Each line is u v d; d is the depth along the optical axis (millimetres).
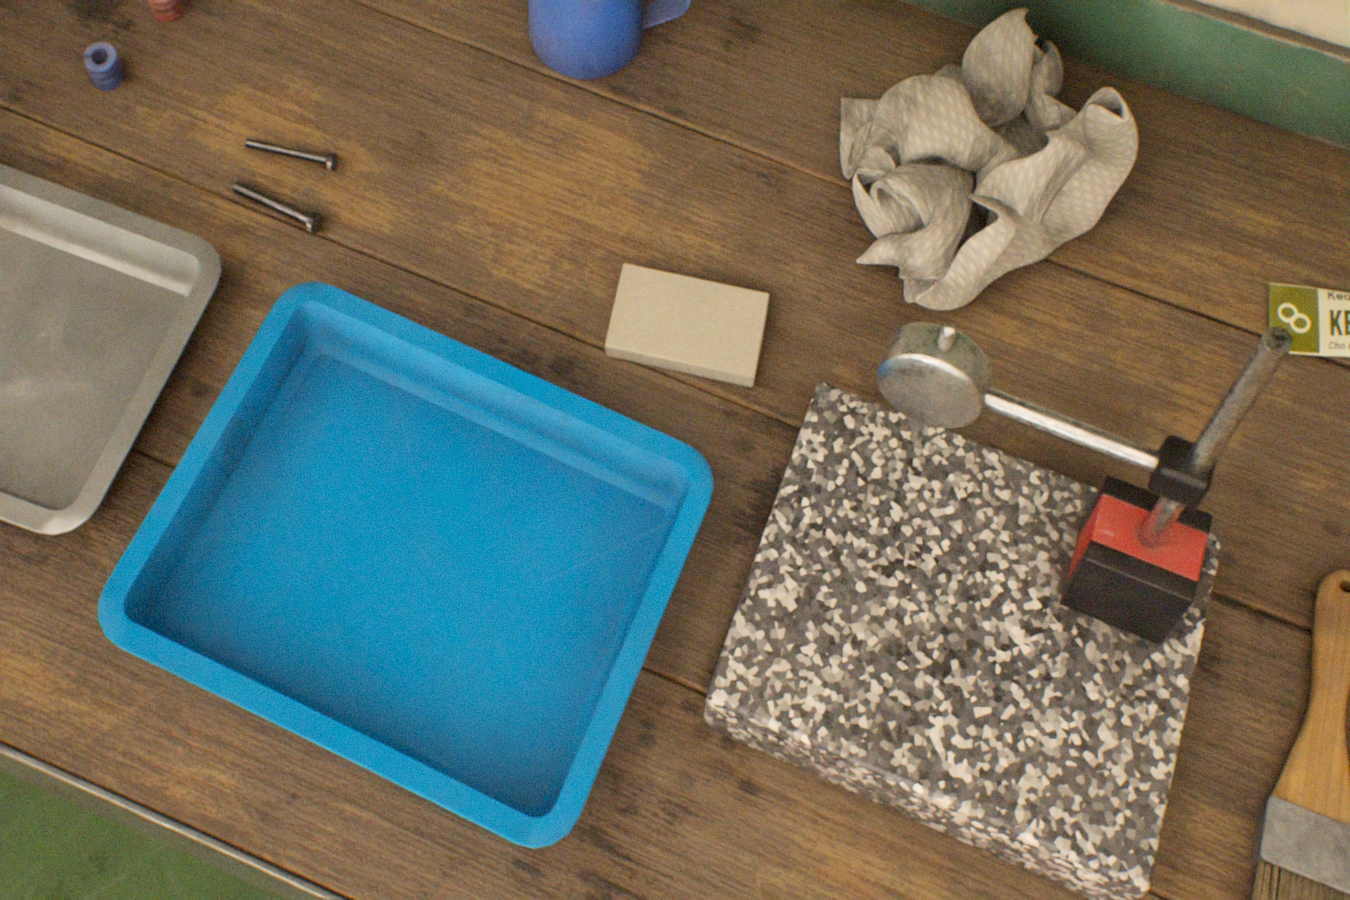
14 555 946
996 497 928
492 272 1041
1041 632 892
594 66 1101
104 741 899
